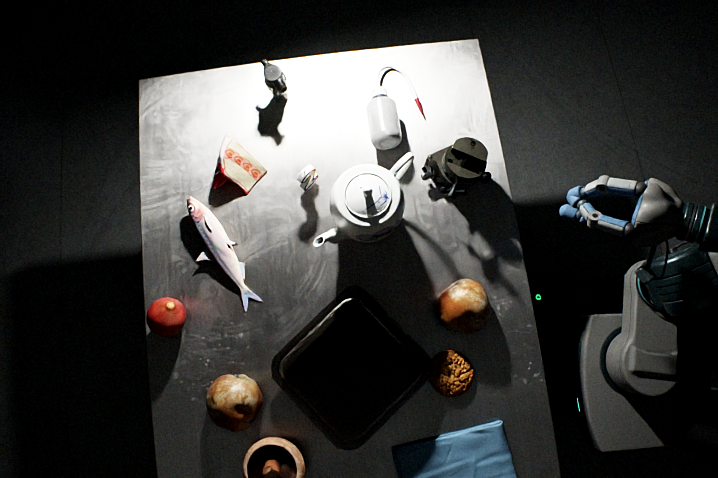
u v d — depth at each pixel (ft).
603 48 6.289
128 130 5.980
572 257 5.714
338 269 2.863
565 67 6.219
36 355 5.410
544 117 6.069
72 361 5.405
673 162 5.974
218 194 2.946
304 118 3.050
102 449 5.214
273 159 2.994
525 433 2.686
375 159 3.000
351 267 2.866
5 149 5.921
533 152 5.972
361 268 2.865
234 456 2.646
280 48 6.223
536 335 2.797
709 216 2.014
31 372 5.369
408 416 2.701
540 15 6.374
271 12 6.333
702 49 6.324
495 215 2.938
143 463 5.194
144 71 6.147
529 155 5.964
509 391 2.733
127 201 5.795
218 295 2.825
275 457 2.566
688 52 6.308
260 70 3.116
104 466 5.177
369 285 2.846
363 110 3.065
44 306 5.527
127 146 5.937
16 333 5.457
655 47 6.311
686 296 2.547
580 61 6.241
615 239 5.763
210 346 2.766
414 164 2.997
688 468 5.227
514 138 6.006
